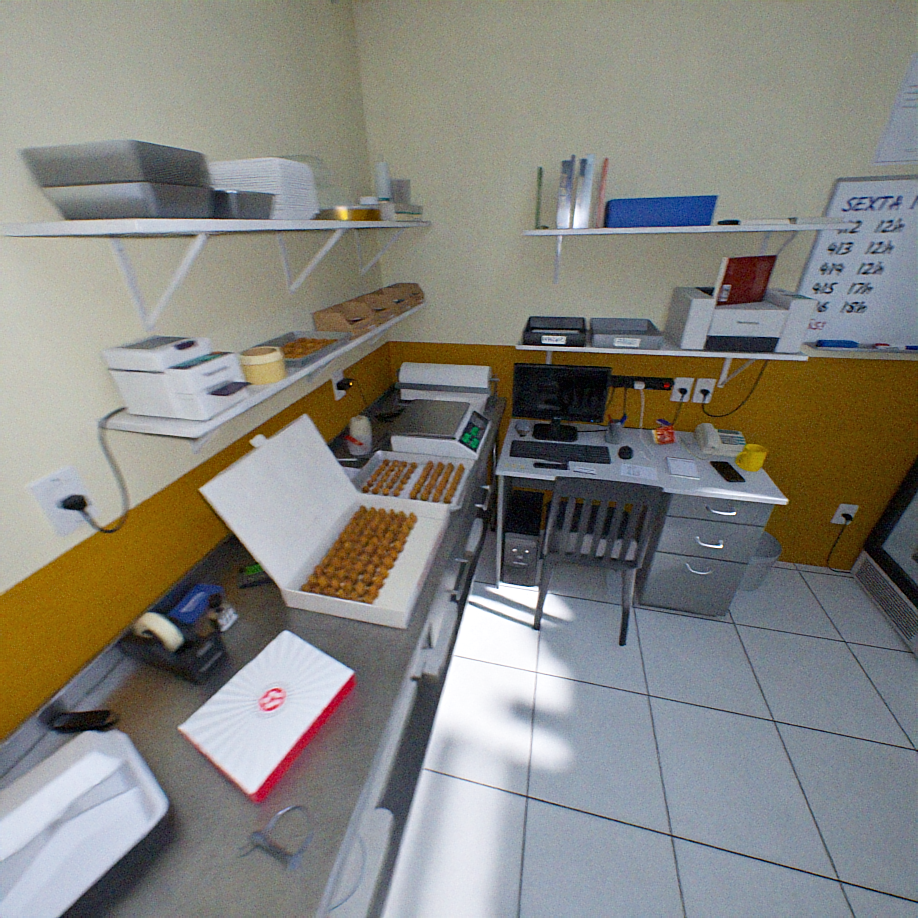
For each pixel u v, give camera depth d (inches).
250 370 37.59
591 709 63.56
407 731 50.43
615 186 64.70
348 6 60.32
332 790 26.28
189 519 41.64
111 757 23.07
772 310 56.86
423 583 40.76
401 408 81.33
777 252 59.51
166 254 36.54
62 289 29.20
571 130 62.62
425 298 80.12
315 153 56.02
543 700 64.93
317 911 21.63
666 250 67.23
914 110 53.55
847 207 59.32
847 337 66.93
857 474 77.34
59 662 31.30
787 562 89.67
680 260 67.45
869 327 65.60
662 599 76.25
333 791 26.23
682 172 61.99
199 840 24.27
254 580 41.59
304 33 51.53
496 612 79.86
